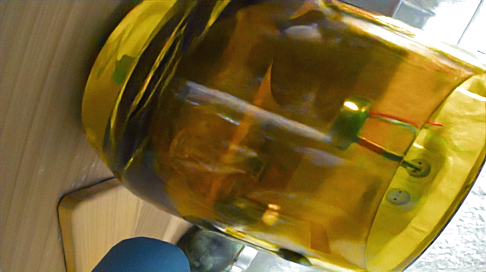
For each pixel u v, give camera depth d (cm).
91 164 14.7
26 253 13.1
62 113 11.2
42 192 12.3
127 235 20.9
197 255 43.0
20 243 12.4
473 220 77.5
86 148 13.7
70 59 10.2
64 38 9.5
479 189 75.6
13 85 8.7
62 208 13.5
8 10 7.4
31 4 7.9
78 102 11.7
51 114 10.7
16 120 9.4
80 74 11.0
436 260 81.1
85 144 13.4
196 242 43.7
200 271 43.2
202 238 44.2
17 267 12.9
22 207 11.6
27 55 8.6
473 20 66.5
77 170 13.8
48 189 12.6
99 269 8.7
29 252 13.3
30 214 12.2
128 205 18.5
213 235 45.8
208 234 45.3
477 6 67.5
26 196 11.5
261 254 87.9
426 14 69.2
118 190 16.3
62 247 15.8
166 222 33.1
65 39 9.6
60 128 11.5
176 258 9.0
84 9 9.6
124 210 18.3
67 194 13.8
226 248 45.2
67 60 10.1
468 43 67.5
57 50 9.5
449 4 68.0
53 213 13.7
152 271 8.6
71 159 13.0
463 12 67.9
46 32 8.8
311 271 86.9
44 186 12.2
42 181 12.0
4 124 9.1
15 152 10.0
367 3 19.4
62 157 12.4
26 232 12.5
